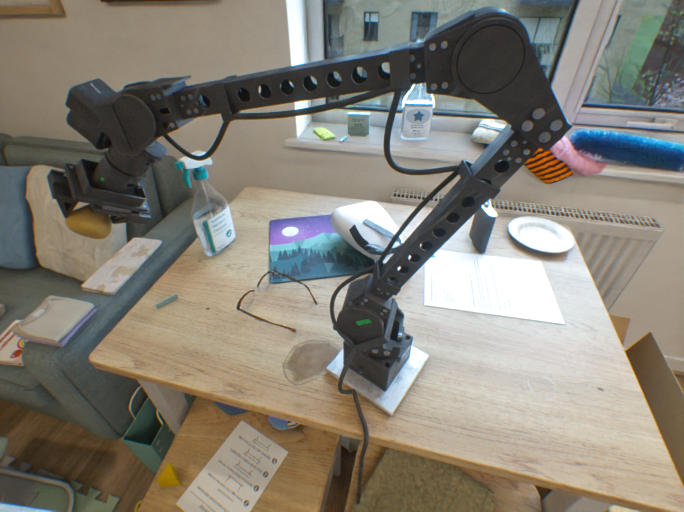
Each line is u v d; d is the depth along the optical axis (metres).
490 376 0.655
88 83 0.454
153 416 1.167
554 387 0.635
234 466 0.801
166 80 0.427
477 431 0.577
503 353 0.693
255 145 1.333
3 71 1.426
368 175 1.286
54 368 0.885
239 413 0.894
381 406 0.603
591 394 0.622
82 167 0.496
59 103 1.452
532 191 1.165
